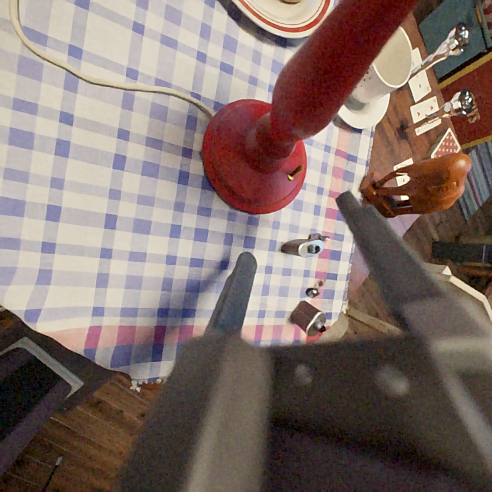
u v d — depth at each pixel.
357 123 0.266
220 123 0.198
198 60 0.207
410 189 0.242
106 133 0.185
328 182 0.275
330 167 0.275
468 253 1.327
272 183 0.216
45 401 0.505
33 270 0.175
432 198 0.232
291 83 0.104
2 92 0.160
